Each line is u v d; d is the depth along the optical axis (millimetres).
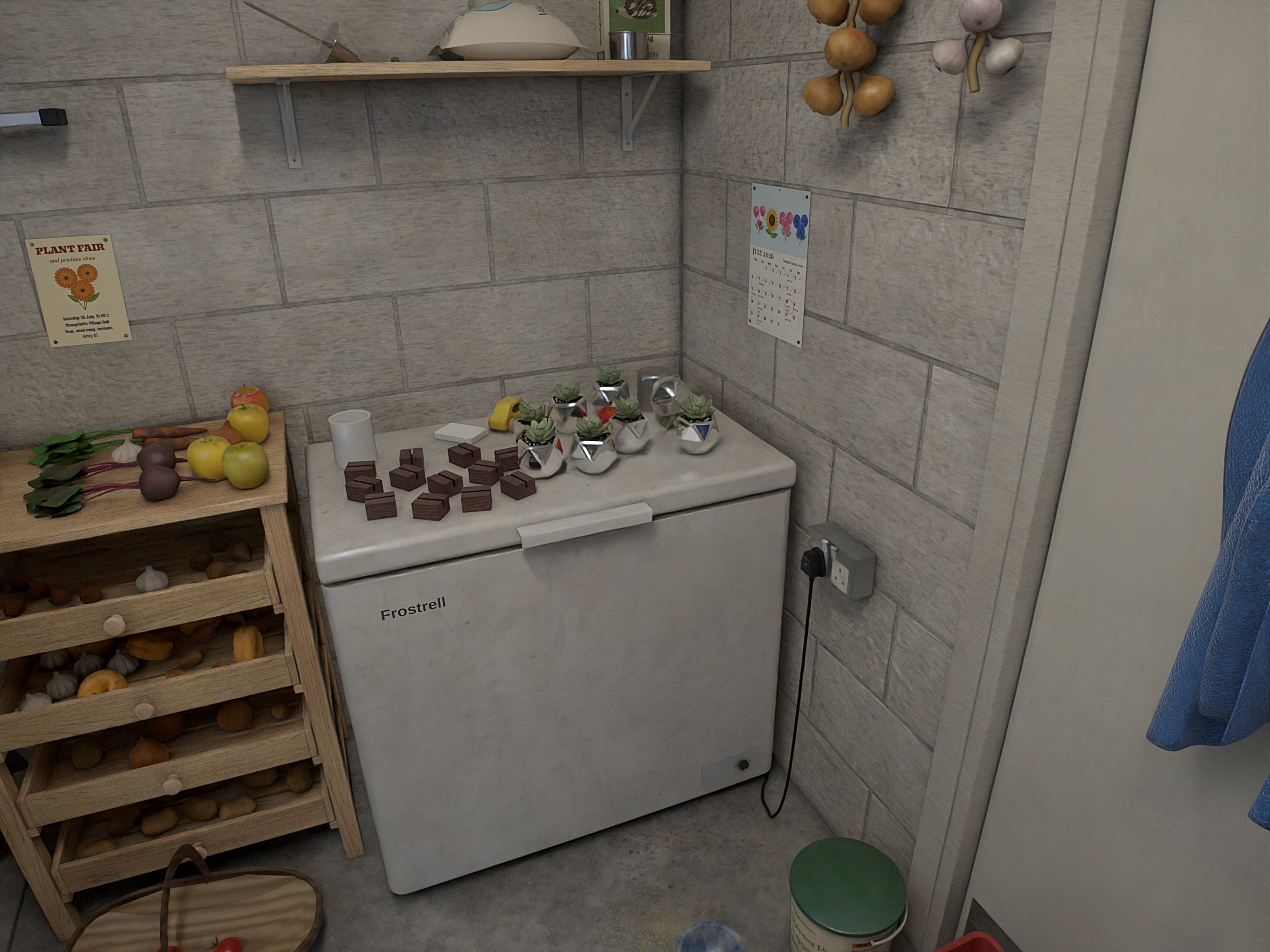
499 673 1506
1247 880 924
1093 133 913
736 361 1842
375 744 1459
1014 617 1175
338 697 2045
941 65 985
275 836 1660
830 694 1710
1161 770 1019
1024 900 1297
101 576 1554
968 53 1077
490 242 1816
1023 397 1078
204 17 1448
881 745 1563
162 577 1490
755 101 1579
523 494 1456
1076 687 1131
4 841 1777
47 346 1546
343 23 1540
